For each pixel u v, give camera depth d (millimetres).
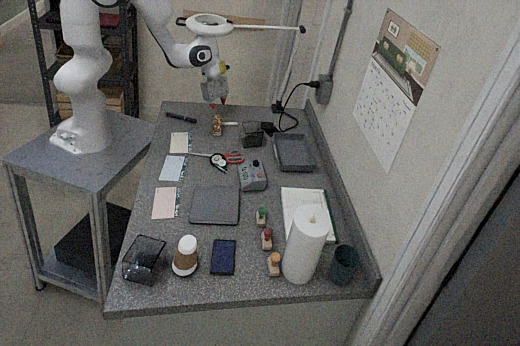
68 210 1981
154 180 1187
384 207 981
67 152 1325
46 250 1769
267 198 1206
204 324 939
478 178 694
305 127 1623
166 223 1051
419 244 800
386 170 980
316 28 2560
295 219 901
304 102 1790
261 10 2579
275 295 923
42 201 2003
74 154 1315
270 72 2856
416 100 867
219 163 1293
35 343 1444
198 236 1032
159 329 914
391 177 957
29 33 3729
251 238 1058
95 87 1225
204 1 2476
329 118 1457
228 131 1493
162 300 865
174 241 1005
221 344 1005
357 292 973
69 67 1145
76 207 2006
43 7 4380
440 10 808
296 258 915
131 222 1034
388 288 916
